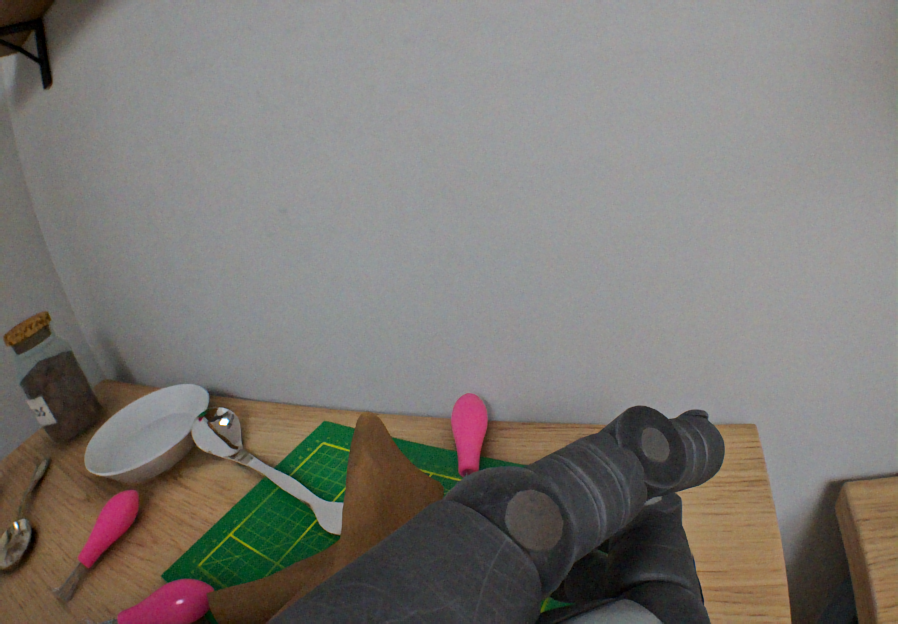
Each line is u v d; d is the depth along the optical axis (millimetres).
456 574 67
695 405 290
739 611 158
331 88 275
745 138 209
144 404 415
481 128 257
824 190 203
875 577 179
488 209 279
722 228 235
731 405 281
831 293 225
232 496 301
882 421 241
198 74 301
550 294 291
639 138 230
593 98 229
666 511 118
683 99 212
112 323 513
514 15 221
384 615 59
